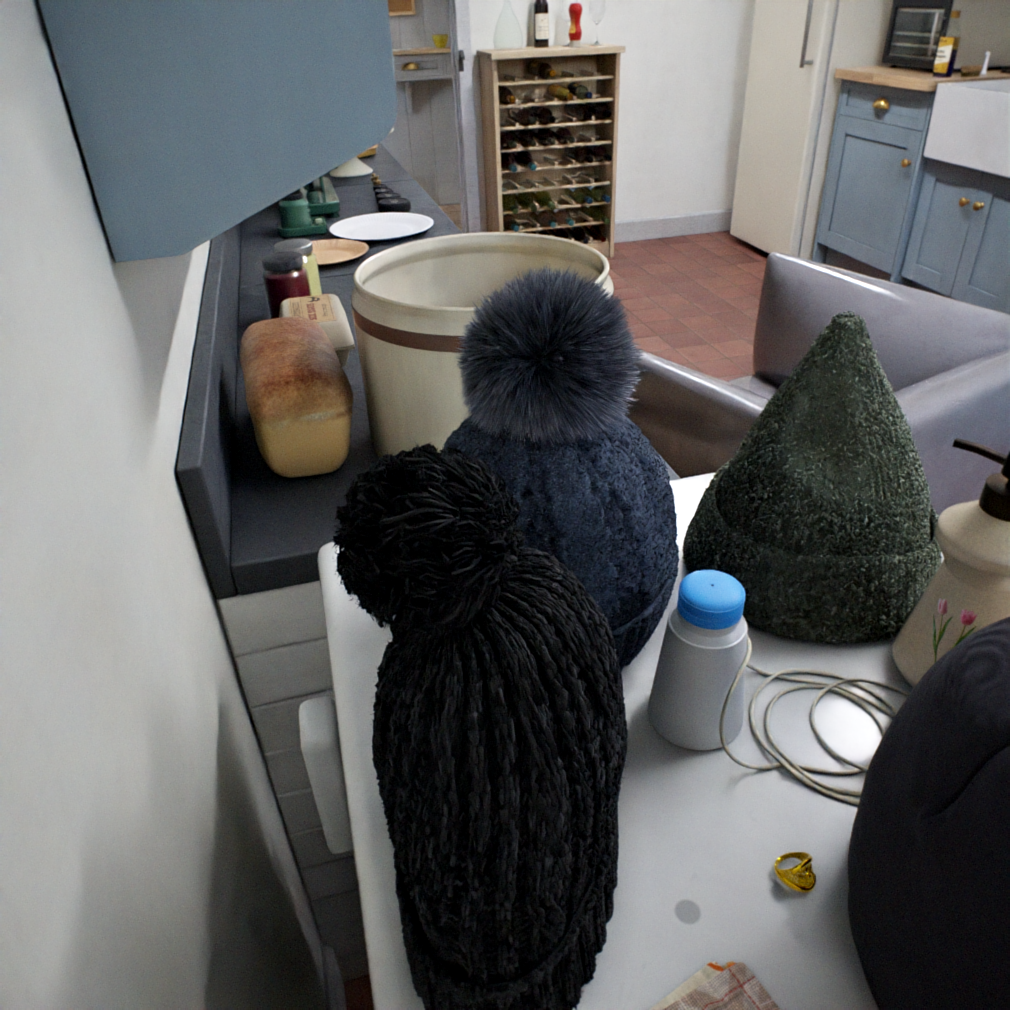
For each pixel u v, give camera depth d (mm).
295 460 875
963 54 3180
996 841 280
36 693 334
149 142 573
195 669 652
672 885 428
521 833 324
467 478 330
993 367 1265
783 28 3684
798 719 521
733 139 4418
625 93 4136
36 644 344
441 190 5396
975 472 1299
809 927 406
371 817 470
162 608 579
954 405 1179
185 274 1001
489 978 331
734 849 445
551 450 451
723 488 627
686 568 658
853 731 511
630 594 493
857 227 3613
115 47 538
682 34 4057
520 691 328
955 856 299
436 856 323
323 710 575
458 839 324
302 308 1166
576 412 437
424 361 789
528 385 438
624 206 4456
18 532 346
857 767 482
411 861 331
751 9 4080
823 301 1682
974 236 3021
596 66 4019
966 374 1254
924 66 3238
